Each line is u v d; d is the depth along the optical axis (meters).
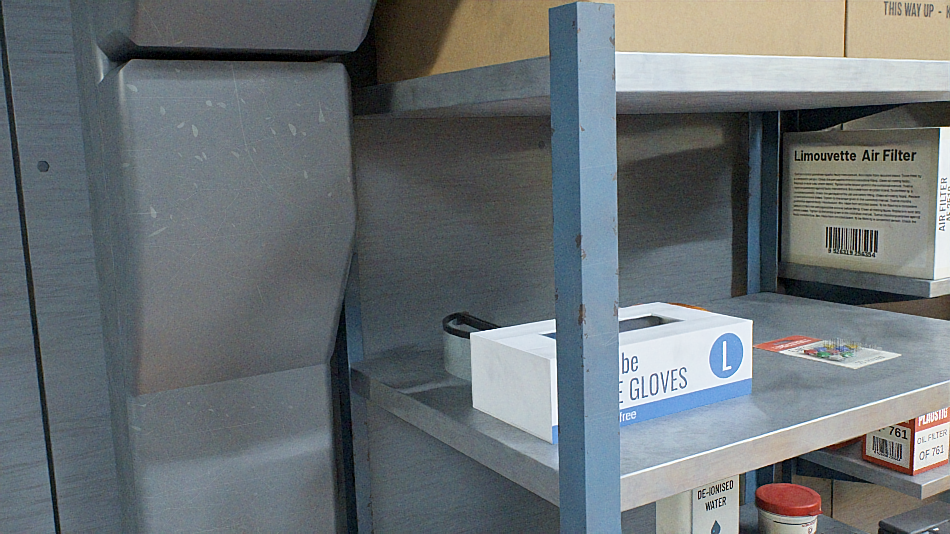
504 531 1.179
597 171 0.587
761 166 1.320
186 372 0.805
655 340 0.749
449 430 0.785
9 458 0.855
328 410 0.901
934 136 1.134
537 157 1.141
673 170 1.267
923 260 1.165
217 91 0.710
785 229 1.353
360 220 1.021
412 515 1.101
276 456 0.871
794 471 1.452
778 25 0.736
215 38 0.670
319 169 0.763
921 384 0.830
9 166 0.828
